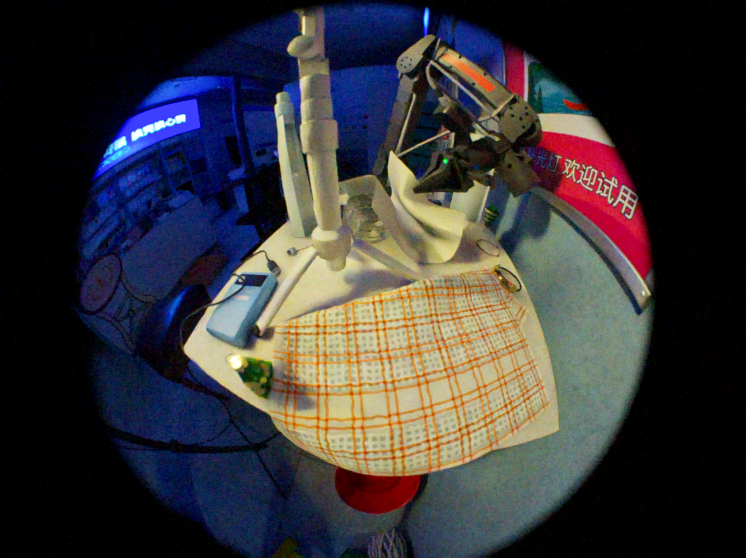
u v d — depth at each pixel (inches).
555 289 6.45
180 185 67.33
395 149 12.25
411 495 11.15
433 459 3.45
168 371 13.05
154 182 43.03
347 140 92.22
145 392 19.00
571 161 2.78
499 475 4.93
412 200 9.59
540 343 5.55
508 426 3.52
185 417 20.17
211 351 5.91
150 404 17.43
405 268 7.47
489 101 3.87
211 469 13.74
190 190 78.81
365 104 68.71
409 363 5.66
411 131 10.77
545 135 3.85
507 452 5.78
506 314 6.72
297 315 7.37
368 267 9.38
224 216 110.29
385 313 6.65
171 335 15.60
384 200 7.90
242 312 6.51
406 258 9.88
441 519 5.83
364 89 59.35
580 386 2.90
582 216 3.32
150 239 32.03
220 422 22.40
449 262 9.65
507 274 8.98
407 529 8.24
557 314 6.06
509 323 6.37
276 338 5.82
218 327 5.94
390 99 46.07
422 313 6.65
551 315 6.61
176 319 17.39
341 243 6.62
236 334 5.78
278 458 19.92
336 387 5.16
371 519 11.98
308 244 11.21
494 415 3.97
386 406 4.70
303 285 8.60
